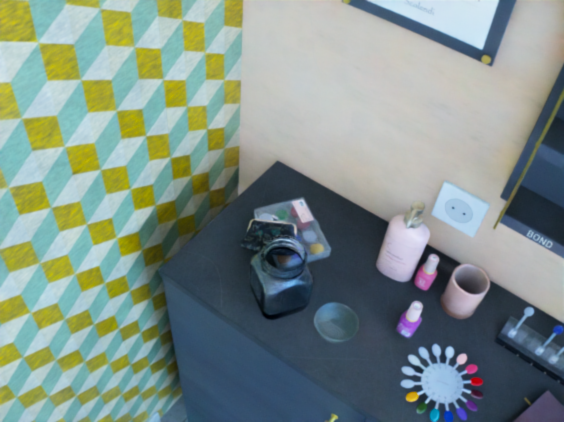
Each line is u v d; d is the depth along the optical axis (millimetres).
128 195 979
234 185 1303
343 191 1113
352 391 861
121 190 954
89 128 812
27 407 1031
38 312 923
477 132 841
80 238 924
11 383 951
